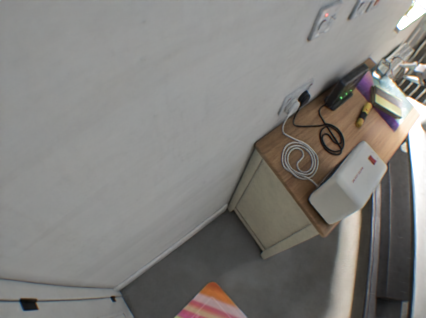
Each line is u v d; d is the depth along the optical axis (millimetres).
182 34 323
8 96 215
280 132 976
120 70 300
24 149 277
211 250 1554
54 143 308
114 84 310
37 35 196
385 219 1439
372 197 1575
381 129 1043
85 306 811
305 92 849
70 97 276
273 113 843
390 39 1315
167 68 355
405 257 1303
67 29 214
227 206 1589
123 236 768
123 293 1400
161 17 280
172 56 343
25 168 299
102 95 310
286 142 961
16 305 440
